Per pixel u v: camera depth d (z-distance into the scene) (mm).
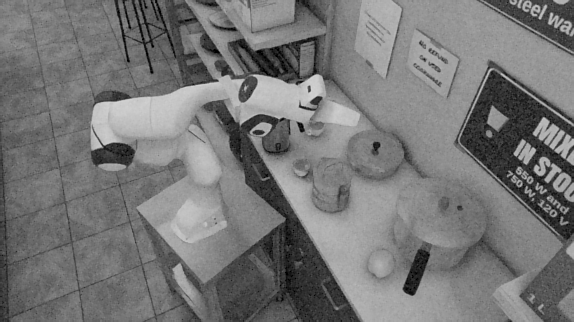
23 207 2550
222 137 2768
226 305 1877
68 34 3841
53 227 2454
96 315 2107
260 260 2303
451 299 1257
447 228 1215
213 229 1618
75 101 3214
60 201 2579
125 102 1060
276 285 2041
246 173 2103
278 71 2088
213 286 1538
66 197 2599
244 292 1939
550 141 1050
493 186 1272
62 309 2131
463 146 1323
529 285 736
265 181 1800
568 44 939
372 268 1268
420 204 1271
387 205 1486
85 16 4057
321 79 1041
